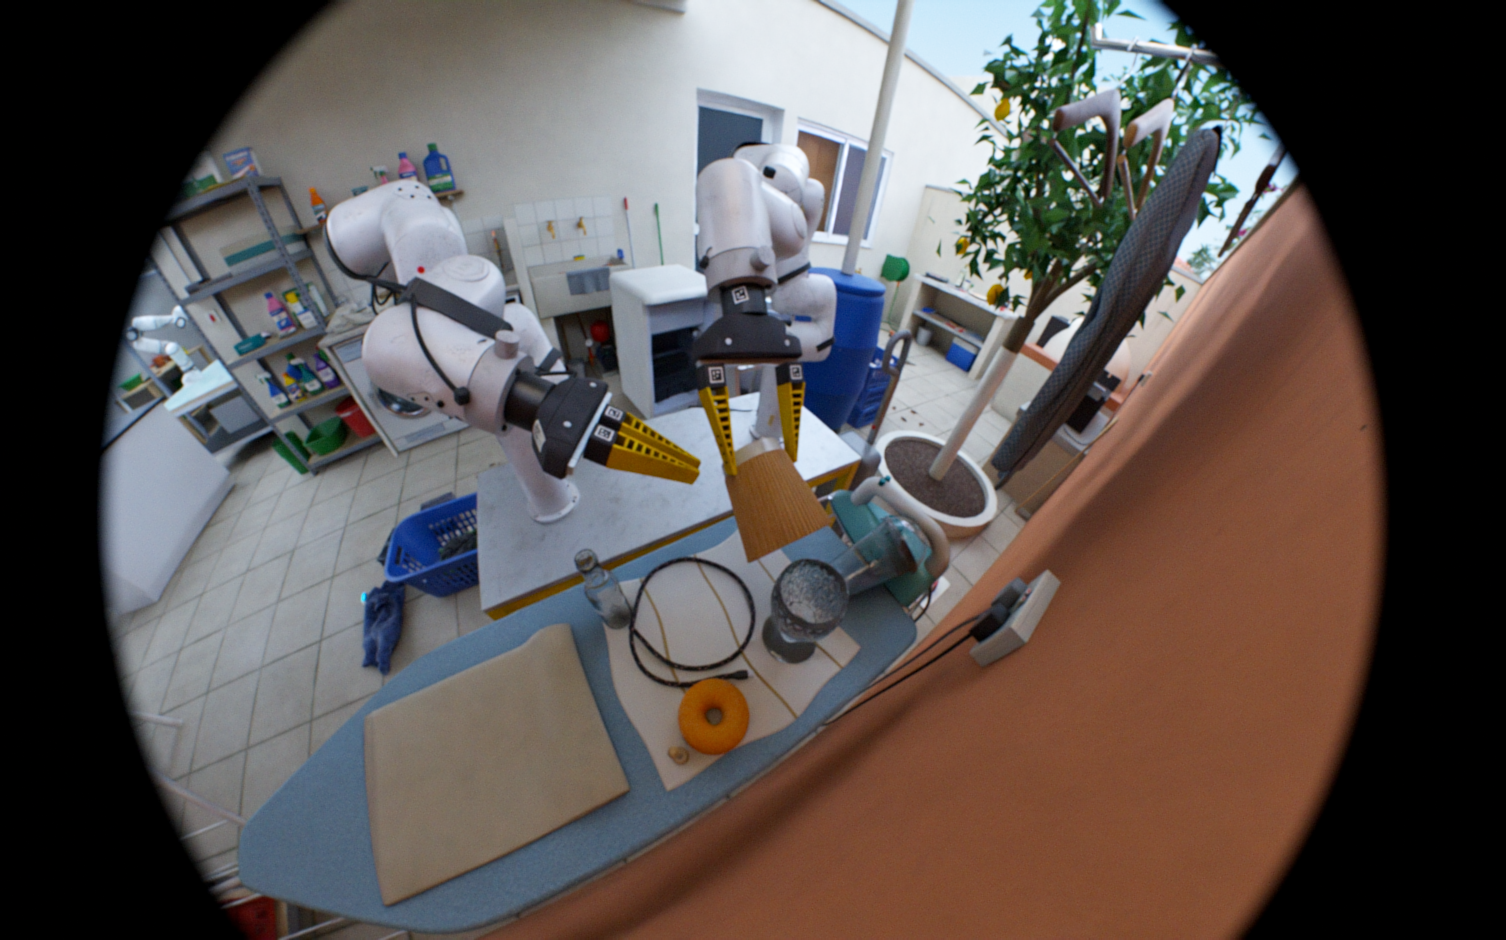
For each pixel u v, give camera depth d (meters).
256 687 0.819
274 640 0.967
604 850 0.294
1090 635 0.202
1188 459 0.238
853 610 0.530
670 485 0.780
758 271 0.278
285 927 0.361
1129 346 2.303
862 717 0.765
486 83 1.161
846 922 0.129
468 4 0.818
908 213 3.520
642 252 2.481
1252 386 0.174
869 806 0.260
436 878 0.232
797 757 0.907
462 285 0.219
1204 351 0.433
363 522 1.492
